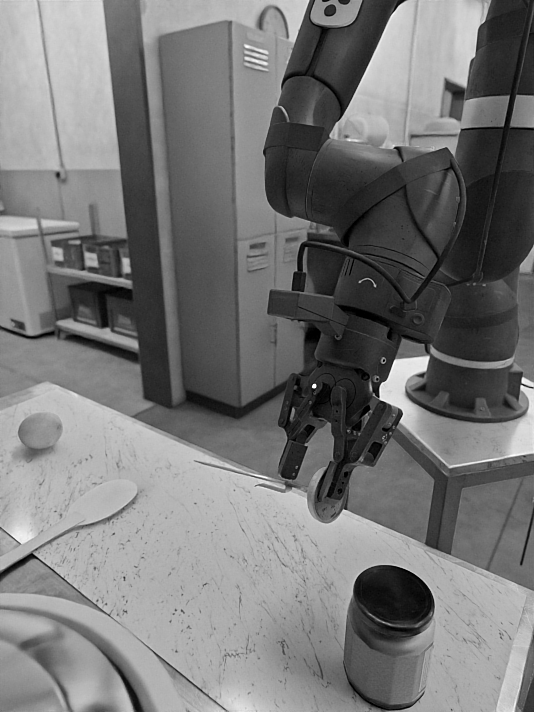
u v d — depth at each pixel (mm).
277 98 2229
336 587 521
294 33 2896
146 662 262
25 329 3755
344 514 634
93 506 642
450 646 456
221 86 2017
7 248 3558
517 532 1768
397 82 4141
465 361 797
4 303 3842
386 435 422
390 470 2135
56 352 3528
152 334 2582
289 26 2846
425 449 726
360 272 447
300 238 2638
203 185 2229
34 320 3744
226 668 437
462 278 608
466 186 551
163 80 2188
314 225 3534
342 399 443
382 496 1965
